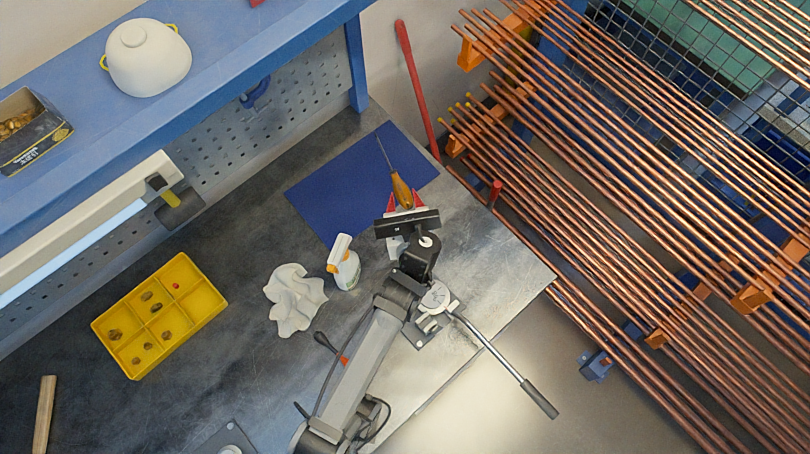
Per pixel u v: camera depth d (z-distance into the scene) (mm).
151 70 768
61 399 1266
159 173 568
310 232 1418
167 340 1312
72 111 790
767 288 1146
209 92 563
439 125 2208
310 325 1328
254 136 1301
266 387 1274
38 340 1316
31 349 1309
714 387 1935
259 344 1311
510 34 1389
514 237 1411
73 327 1328
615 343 1979
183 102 558
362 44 1318
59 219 543
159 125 548
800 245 1181
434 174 1475
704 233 2291
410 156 1496
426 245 953
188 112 560
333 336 1318
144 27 775
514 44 1369
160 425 1244
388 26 1456
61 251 556
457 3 1617
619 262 1628
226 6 862
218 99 577
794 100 1407
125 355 1299
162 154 570
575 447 1985
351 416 860
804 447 1440
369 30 1409
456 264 1384
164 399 1265
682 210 1202
